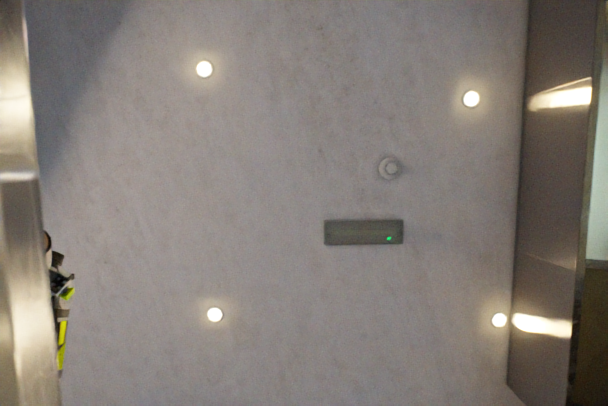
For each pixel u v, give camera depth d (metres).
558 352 1.375
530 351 1.546
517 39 1.549
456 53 1.555
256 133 1.592
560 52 1.347
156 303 1.682
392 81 1.568
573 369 1.327
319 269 1.666
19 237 0.279
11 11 0.274
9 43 0.272
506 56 1.557
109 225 1.638
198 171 1.610
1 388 0.211
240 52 1.551
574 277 1.289
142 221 1.636
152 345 1.707
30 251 0.290
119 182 1.615
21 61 0.283
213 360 1.717
